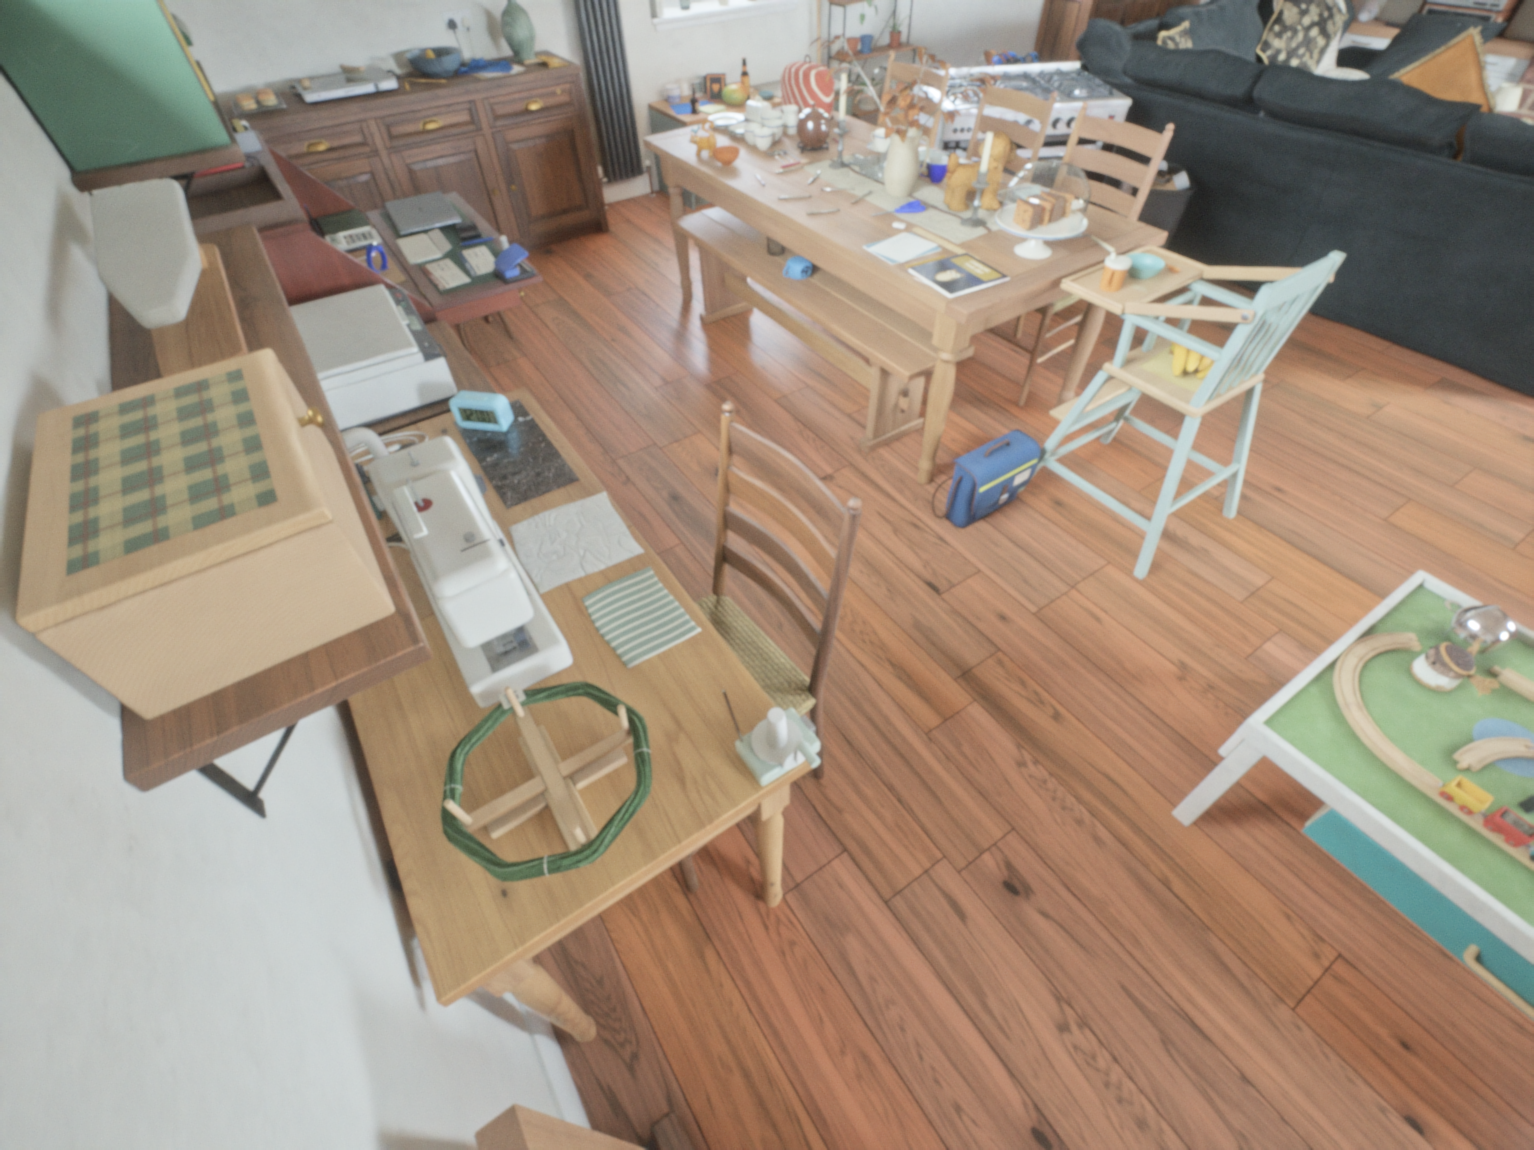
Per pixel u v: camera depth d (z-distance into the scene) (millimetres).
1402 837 1263
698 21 4348
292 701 572
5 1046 339
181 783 606
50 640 485
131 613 504
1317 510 2507
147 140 1252
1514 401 2922
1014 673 2068
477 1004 1128
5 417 623
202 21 3203
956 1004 1498
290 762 868
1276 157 3241
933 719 1970
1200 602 2233
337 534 556
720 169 2896
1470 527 2429
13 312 741
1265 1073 1404
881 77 5309
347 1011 692
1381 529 2434
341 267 1915
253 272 1136
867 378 2799
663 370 3258
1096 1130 1350
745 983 1536
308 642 601
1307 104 2993
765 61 4746
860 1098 1393
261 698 574
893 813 1788
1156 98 3509
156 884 507
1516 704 1465
